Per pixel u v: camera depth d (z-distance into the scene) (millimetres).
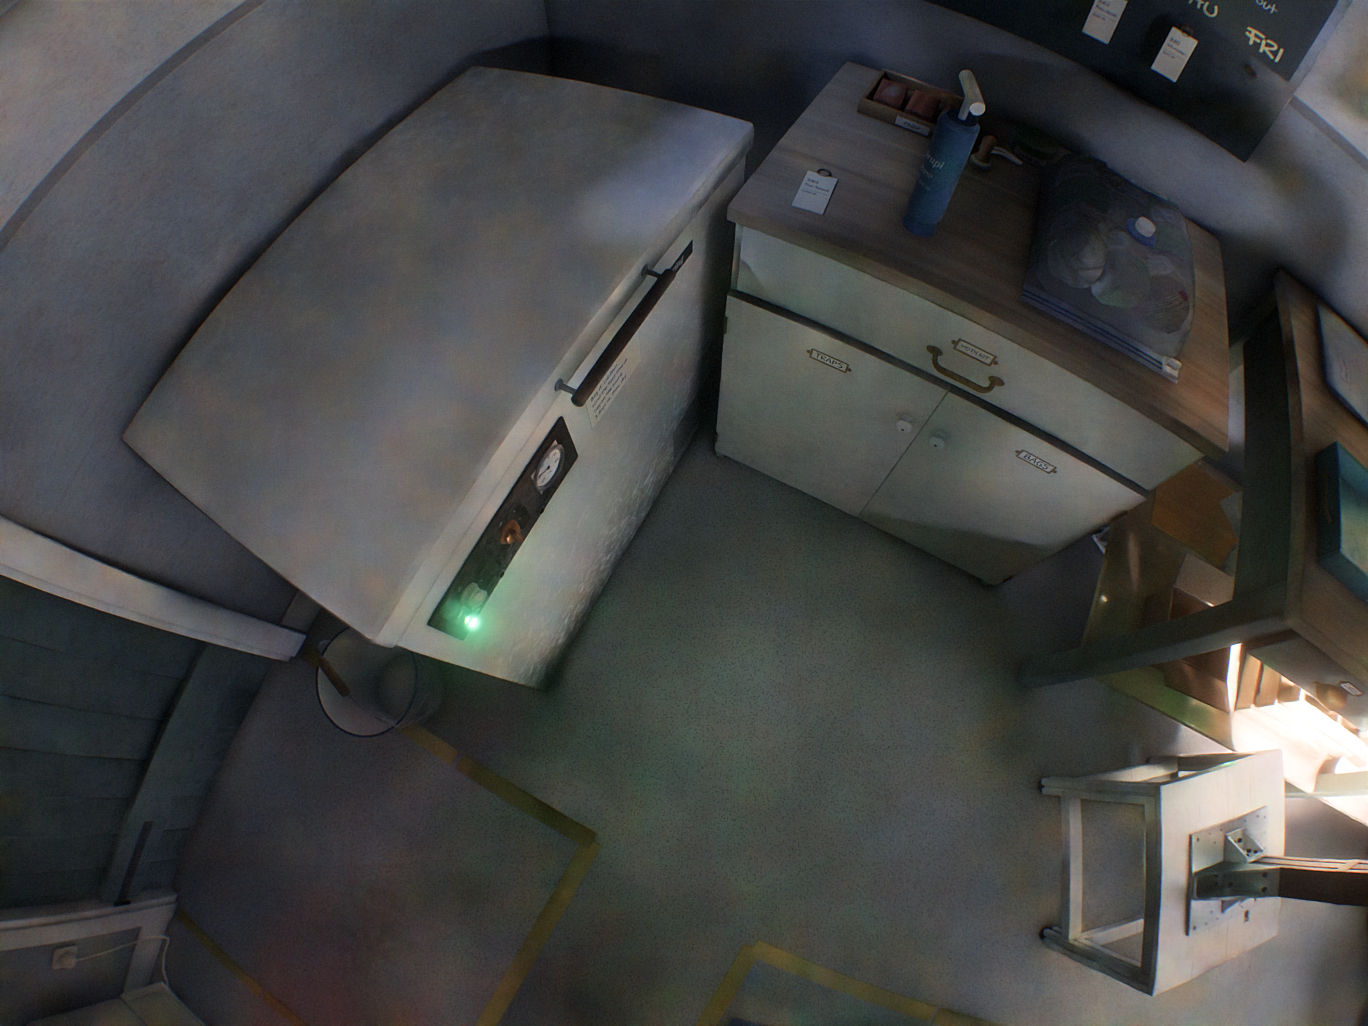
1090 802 1290
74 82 379
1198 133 690
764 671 1427
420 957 1189
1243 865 731
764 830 1303
